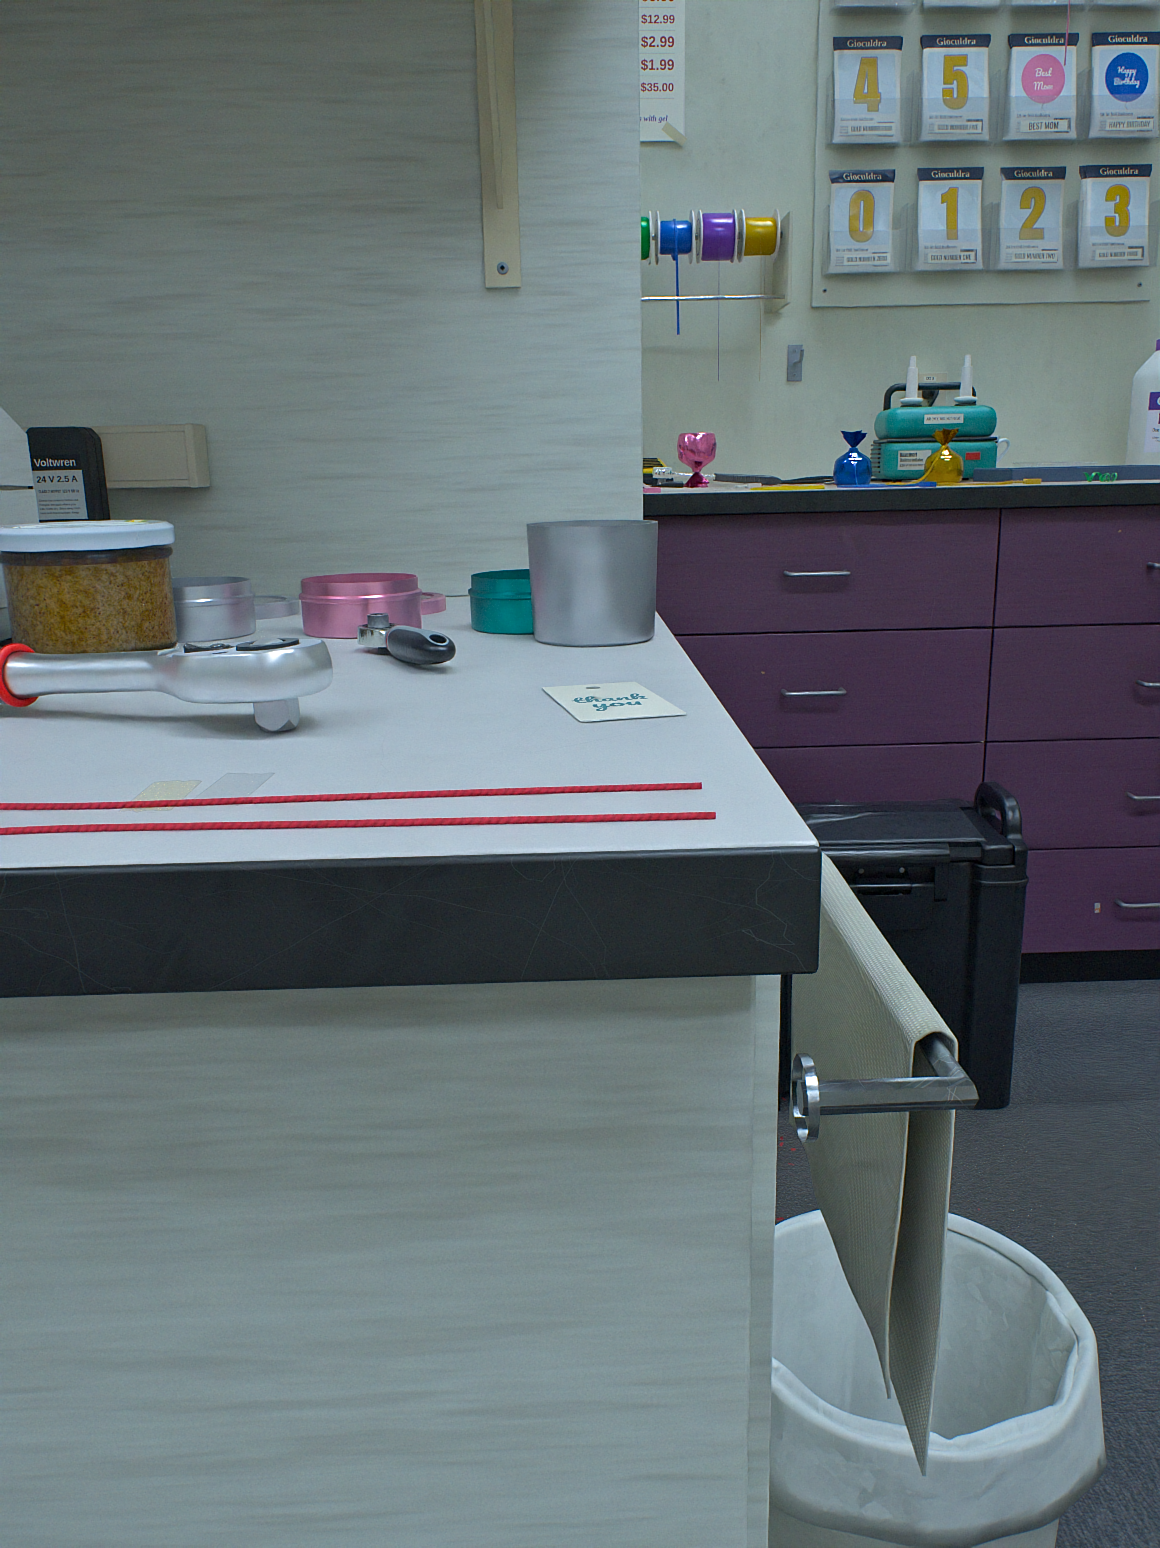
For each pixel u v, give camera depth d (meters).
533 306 0.811
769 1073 0.363
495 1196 0.349
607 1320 0.361
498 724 0.437
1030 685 2.022
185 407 0.822
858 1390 0.963
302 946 0.296
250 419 0.825
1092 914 2.131
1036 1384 0.843
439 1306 0.358
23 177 0.783
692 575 1.962
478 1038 0.336
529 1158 0.346
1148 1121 1.775
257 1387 0.364
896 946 1.770
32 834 0.316
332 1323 0.359
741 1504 0.379
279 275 0.802
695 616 1.979
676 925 0.297
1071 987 2.224
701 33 2.311
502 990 0.333
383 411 0.826
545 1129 0.344
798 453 2.515
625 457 0.838
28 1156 0.342
